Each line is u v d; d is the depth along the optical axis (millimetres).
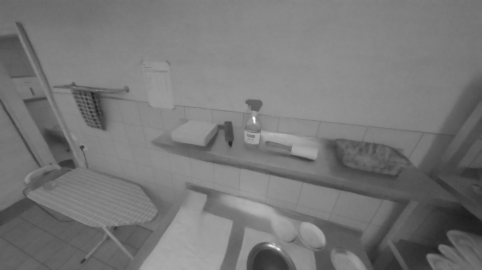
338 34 623
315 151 637
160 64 923
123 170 1506
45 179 1314
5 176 1803
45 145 2093
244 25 715
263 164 637
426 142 661
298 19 645
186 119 1022
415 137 667
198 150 723
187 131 802
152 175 1386
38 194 1205
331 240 915
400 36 570
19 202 1934
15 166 1865
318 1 604
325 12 610
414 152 689
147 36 890
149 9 827
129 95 1112
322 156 687
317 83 712
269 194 1044
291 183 955
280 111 815
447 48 545
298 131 817
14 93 1785
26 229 1801
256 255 839
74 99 1201
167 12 803
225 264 801
